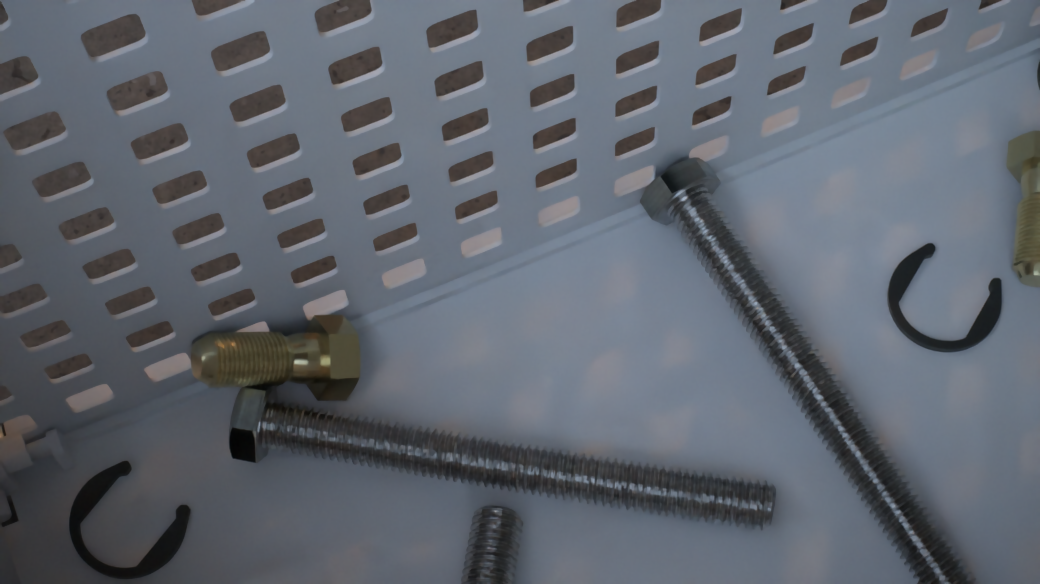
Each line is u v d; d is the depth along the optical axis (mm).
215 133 357
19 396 413
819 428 429
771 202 472
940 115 485
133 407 443
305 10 335
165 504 433
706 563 421
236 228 391
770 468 434
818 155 479
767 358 438
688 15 398
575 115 415
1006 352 447
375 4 344
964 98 487
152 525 430
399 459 425
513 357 451
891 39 453
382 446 425
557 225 459
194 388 446
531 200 441
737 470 434
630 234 469
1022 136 463
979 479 430
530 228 454
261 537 428
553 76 395
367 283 441
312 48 347
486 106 394
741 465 434
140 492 434
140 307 404
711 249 447
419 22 355
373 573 422
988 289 457
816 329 453
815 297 457
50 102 324
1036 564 418
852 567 419
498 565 411
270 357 425
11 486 433
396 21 351
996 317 450
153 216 373
